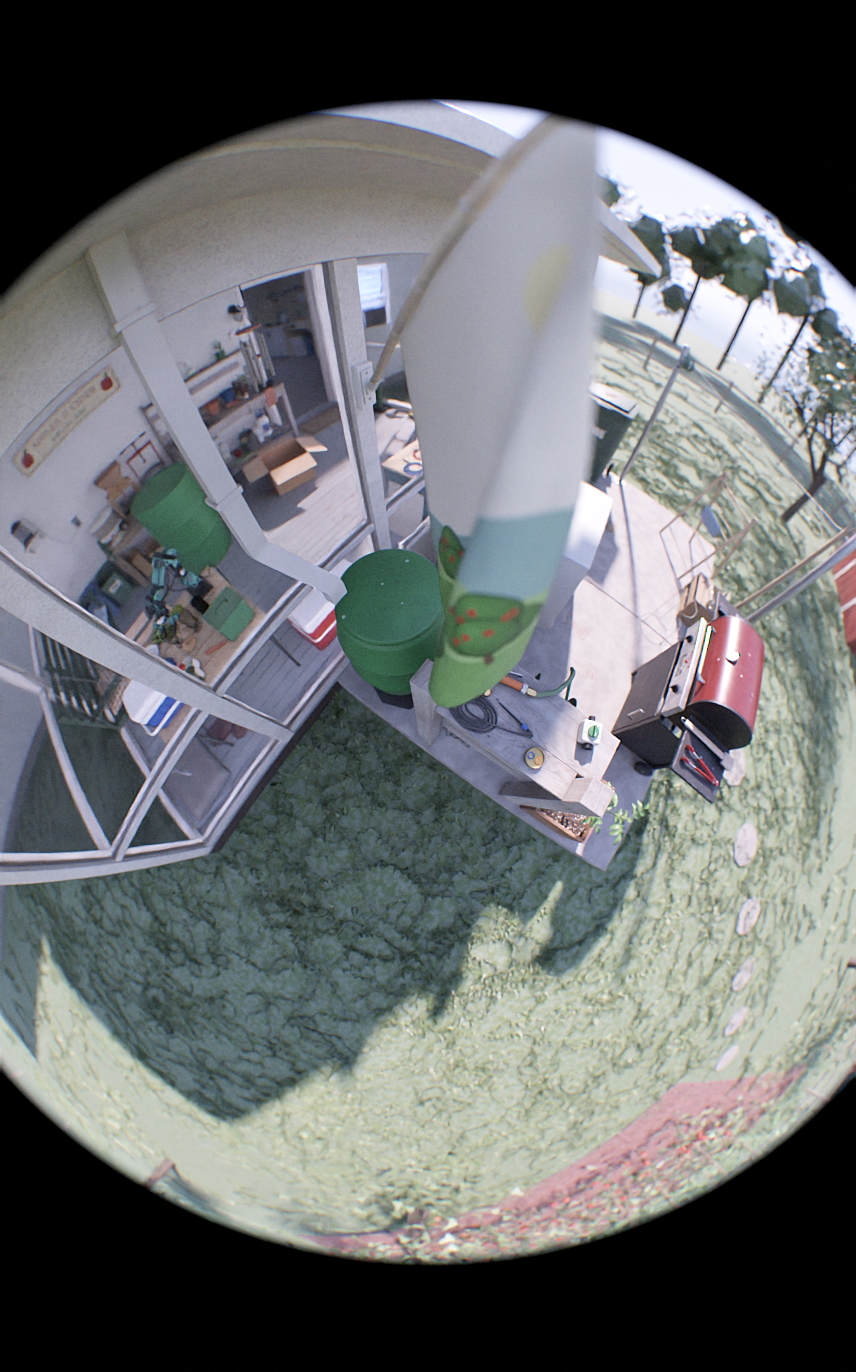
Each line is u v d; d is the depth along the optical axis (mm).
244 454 2694
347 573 1262
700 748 1157
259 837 1964
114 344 178
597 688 2157
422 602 1214
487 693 1035
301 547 2517
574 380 143
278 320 3871
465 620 444
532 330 162
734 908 1671
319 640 1971
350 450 1077
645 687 1800
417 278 214
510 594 370
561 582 1771
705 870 1824
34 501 1063
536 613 446
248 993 1530
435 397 389
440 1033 1509
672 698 1341
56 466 1096
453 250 140
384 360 537
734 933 1573
